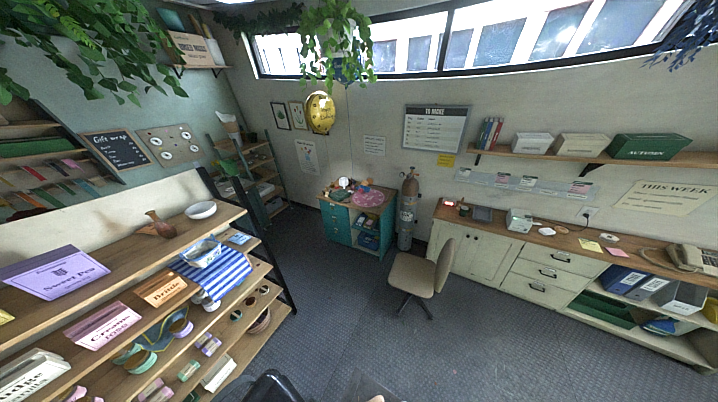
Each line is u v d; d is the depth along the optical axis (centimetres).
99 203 117.7
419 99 204.2
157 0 248.6
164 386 151.3
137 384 125.0
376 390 107.8
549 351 200.6
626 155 152.9
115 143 239.7
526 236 191.6
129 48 91.0
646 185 171.3
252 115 328.6
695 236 178.2
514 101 174.6
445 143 213.5
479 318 221.4
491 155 201.4
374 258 289.9
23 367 101.9
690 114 149.1
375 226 268.0
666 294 183.3
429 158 230.4
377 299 240.8
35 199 216.2
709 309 180.9
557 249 183.0
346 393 107.5
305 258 296.1
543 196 201.2
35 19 74.5
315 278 268.0
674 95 147.3
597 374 190.5
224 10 256.9
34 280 93.9
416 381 182.8
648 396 183.6
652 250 178.0
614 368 194.4
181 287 130.3
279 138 327.8
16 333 89.4
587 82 155.5
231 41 274.3
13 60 198.6
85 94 86.6
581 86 157.3
